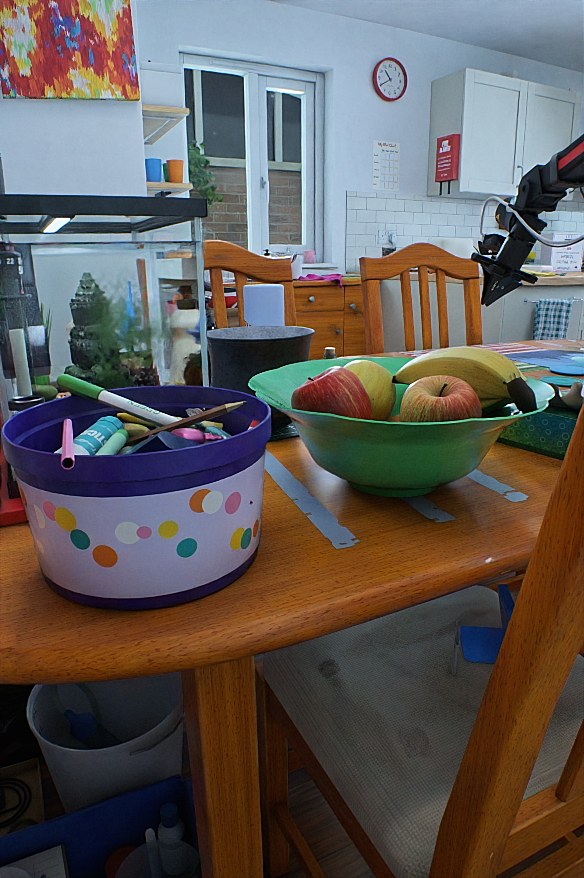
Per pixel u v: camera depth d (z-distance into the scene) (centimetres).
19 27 186.6
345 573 42.4
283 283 133.7
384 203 366.6
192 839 88.4
